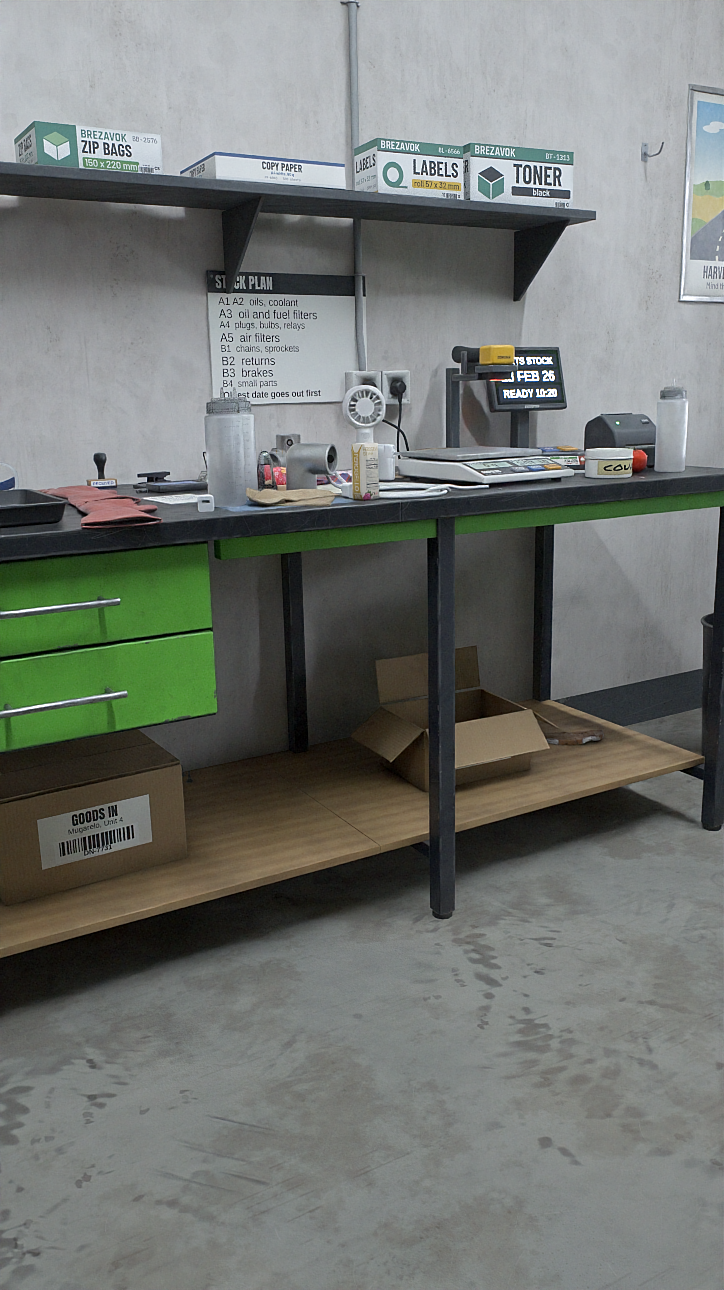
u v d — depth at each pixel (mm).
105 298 2255
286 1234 1353
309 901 2237
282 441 2447
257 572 2569
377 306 2591
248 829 2205
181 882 1973
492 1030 1773
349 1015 1825
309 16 2358
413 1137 1524
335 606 2702
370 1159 1482
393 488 2072
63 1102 1617
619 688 3286
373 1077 1659
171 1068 1693
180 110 2256
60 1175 1465
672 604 3332
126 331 2292
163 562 1687
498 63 2626
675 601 3336
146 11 2181
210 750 2602
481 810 2276
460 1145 1505
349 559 2695
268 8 2308
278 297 2448
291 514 1753
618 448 2275
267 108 2352
